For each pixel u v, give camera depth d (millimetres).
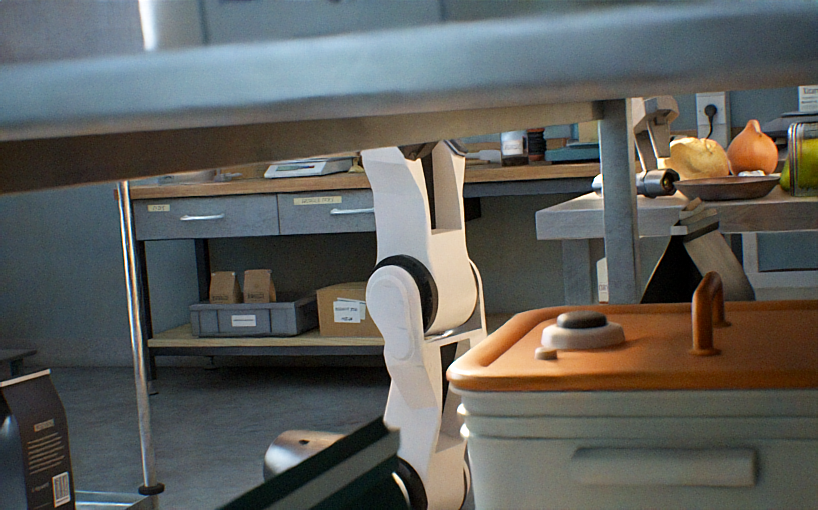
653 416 836
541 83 193
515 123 1303
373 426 519
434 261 2230
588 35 190
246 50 209
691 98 4572
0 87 225
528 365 905
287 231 4559
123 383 5108
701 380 818
